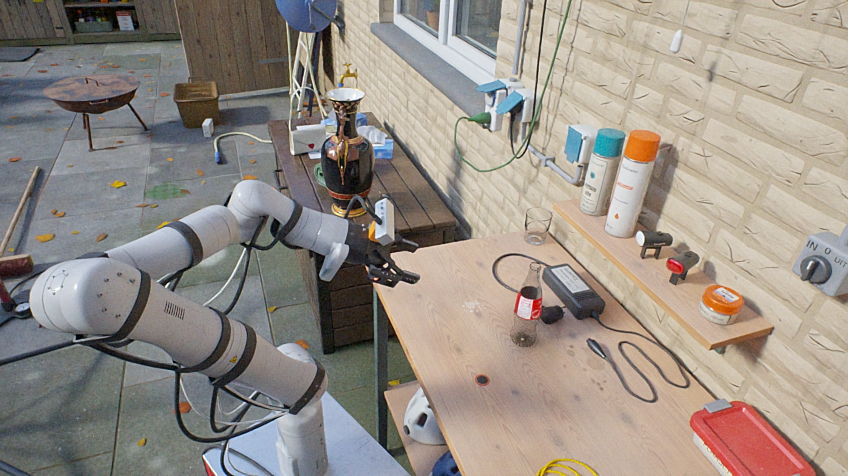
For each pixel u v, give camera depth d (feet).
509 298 4.450
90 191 11.242
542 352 3.948
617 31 4.072
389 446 6.469
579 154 4.487
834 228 2.813
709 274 3.627
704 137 3.484
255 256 9.569
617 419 3.474
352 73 11.908
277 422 3.379
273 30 15.881
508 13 5.504
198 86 14.922
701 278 3.600
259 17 15.506
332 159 6.538
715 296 3.207
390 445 6.481
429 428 5.065
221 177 12.001
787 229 3.062
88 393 6.934
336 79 14.084
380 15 9.714
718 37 3.279
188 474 6.059
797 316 3.091
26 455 6.172
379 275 3.186
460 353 3.905
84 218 10.367
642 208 4.133
